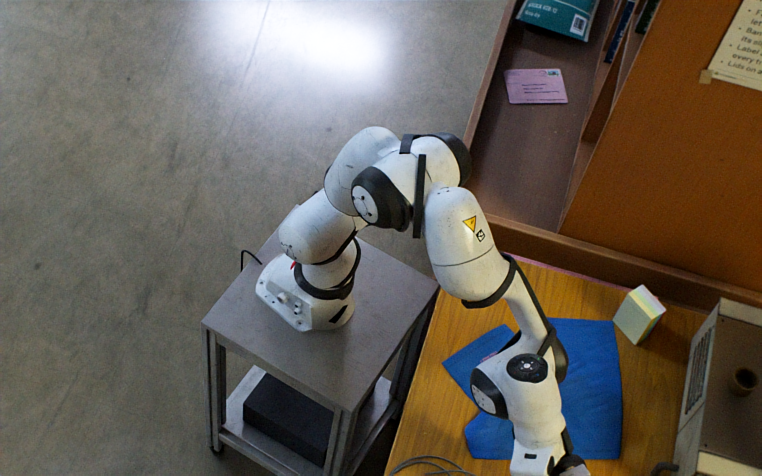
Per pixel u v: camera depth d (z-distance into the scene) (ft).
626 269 7.857
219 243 10.897
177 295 10.556
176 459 9.693
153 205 11.078
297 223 6.828
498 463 6.989
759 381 6.766
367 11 12.689
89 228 10.882
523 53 9.052
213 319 7.874
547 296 7.665
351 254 7.332
